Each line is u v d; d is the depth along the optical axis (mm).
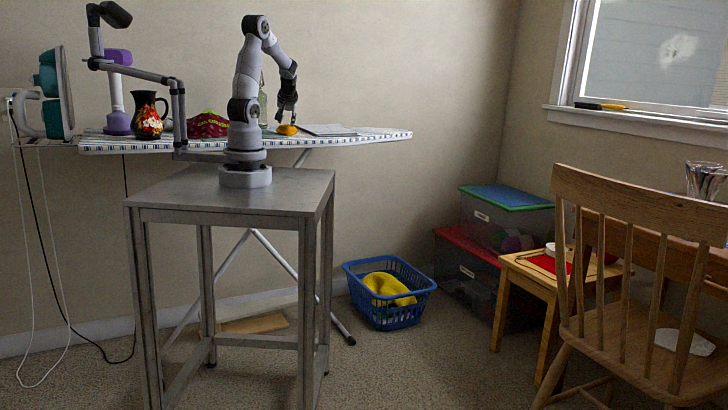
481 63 2416
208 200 1188
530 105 2415
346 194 2277
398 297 2021
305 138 1678
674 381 1070
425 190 2484
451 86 2373
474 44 2364
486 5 2331
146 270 1217
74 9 1602
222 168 1335
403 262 2376
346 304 2333
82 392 1641
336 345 1990
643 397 1765
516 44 2464
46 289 1806
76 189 1756
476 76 2425
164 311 2032
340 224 2310
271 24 1902
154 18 1714
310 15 1961
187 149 1344
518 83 2475
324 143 1676
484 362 1927
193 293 2073
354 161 2246
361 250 2409
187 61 1802
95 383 1689
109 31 1664
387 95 2226
